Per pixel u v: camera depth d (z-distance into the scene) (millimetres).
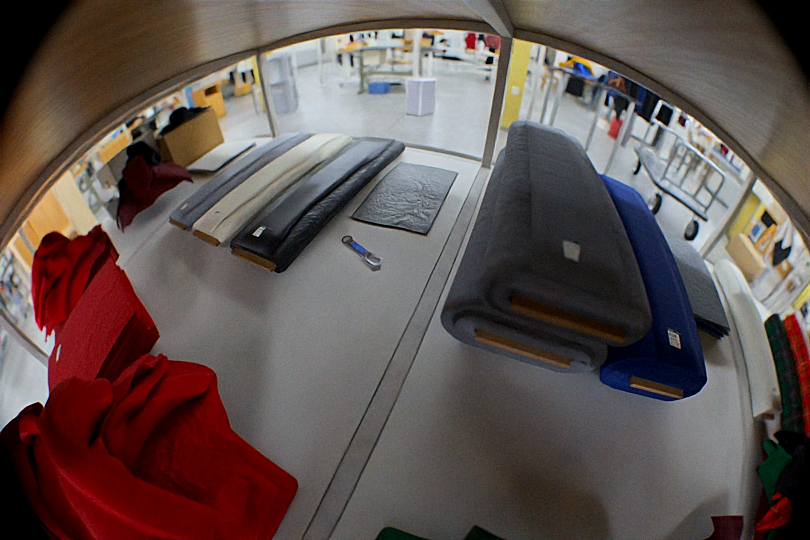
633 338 284
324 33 692
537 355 387
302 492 299
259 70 879
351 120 2269
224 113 3527
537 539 244
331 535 257
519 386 429
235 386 402
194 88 5564
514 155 513
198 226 632
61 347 229
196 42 232
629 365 328
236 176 837
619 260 292
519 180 421
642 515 216
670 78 259
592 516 251
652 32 113
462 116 2429
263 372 428
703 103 242
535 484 312
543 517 270
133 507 68
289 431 364
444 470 339
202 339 457
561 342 361
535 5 224
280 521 254
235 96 5983
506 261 296
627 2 82
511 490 310
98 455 84
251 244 572
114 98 208
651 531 181
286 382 421
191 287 548
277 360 447
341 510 288
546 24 341
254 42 550
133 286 536
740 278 506
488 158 927
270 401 394
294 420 378
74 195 728
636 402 380
